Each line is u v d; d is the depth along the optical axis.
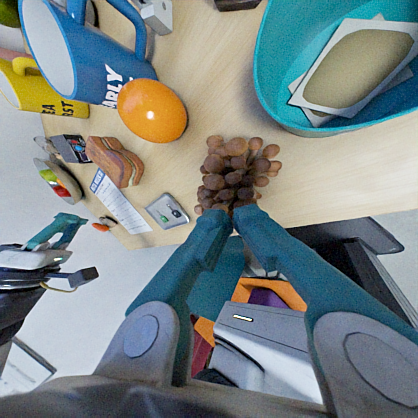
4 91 0.227
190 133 0.192
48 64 0.142
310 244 0.686
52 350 0.478
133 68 0.146
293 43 0.092
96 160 0.278
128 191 0.378
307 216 0.171
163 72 0.167
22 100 0.210
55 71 0.147
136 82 0.127
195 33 0.133
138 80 0.128
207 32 0.128
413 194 0.117
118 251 0.734
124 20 0.158
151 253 0.840
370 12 0.084
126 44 0.171
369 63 0.088
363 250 0.505
